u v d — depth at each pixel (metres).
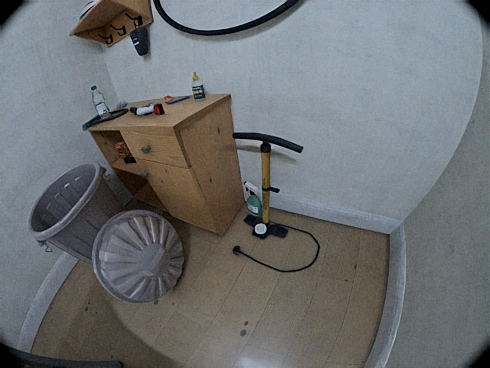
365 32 0.317
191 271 0.870
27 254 0.498
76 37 0.443
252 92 0.663
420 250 0.534
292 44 0.456
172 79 0.735
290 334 0.583
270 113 0.708
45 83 0.445
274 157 0.877
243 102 0.714
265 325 0.633
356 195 0.829
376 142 0.593
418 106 0.403
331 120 0.620
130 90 0.878
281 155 0.851
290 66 0.525
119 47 0.637
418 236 0.591
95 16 0.327
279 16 0.384
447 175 0.456
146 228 0.679
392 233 0.854
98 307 0.650
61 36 0.345
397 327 0.391
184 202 0.831
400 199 0.713
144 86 0.822
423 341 0.201
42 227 0.460
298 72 0.531
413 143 0.507
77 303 0.633
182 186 0.720
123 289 0.511
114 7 0.334
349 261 0.820
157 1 0.382
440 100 0.332
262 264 0.872
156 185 0.830
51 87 0.496
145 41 0.549
